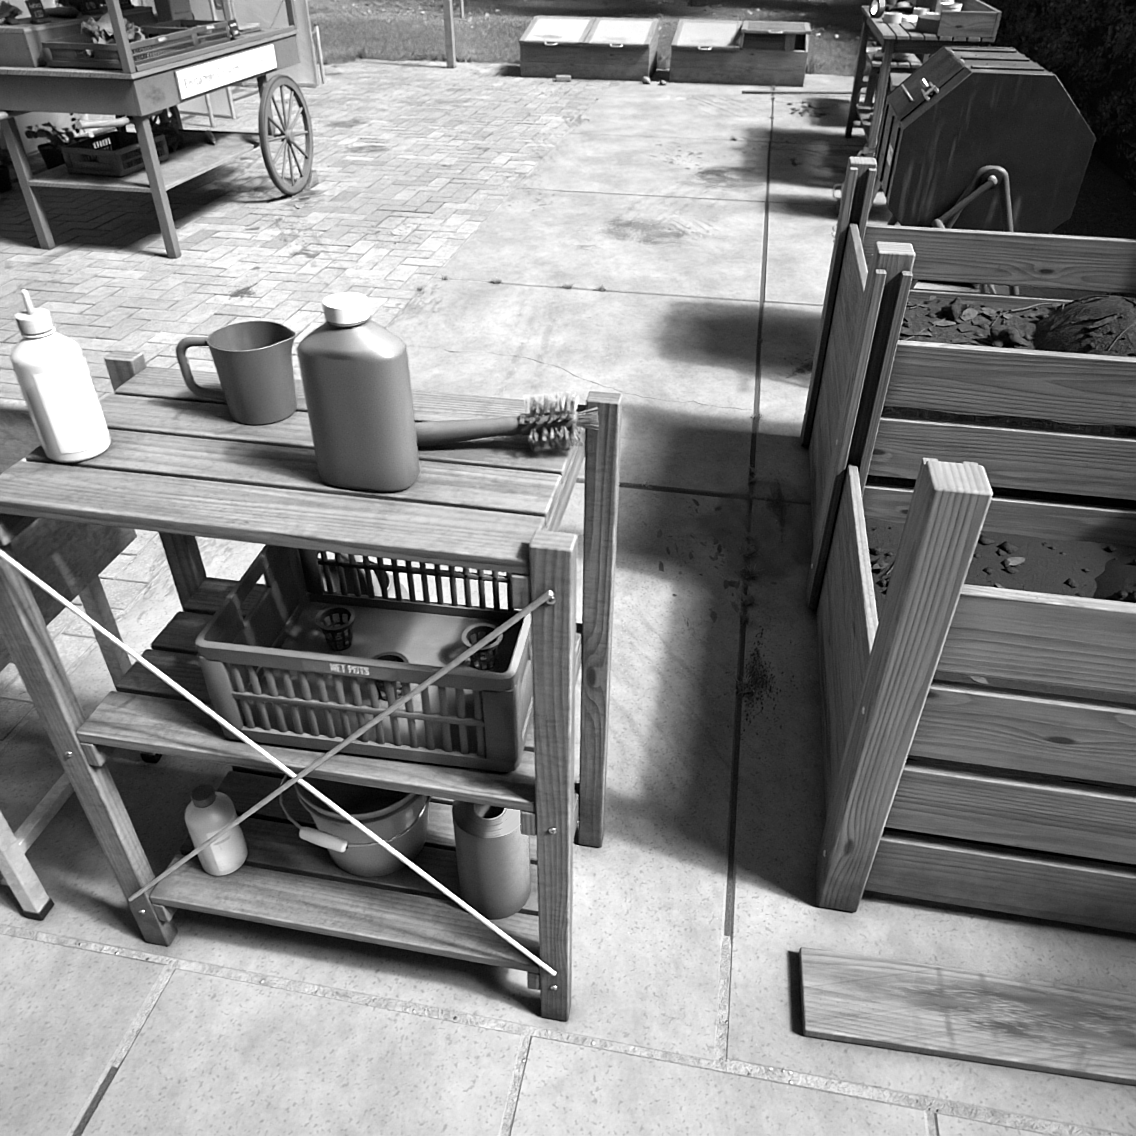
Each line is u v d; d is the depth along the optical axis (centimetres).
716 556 243.7
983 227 288.3
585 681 145.0
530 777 116.7
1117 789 136.7
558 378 334.3
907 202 288.2
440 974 149.4
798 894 161.7
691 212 512.0
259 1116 131.8
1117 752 130.2
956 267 255.6
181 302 395.0
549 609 94.5
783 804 177.7
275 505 99.6
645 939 154.6
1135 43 542.1
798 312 388.8
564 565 90.9
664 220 499.0
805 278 423.9
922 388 191.1
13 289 406.6
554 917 126.8
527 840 136.6
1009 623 121.0
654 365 344.2
